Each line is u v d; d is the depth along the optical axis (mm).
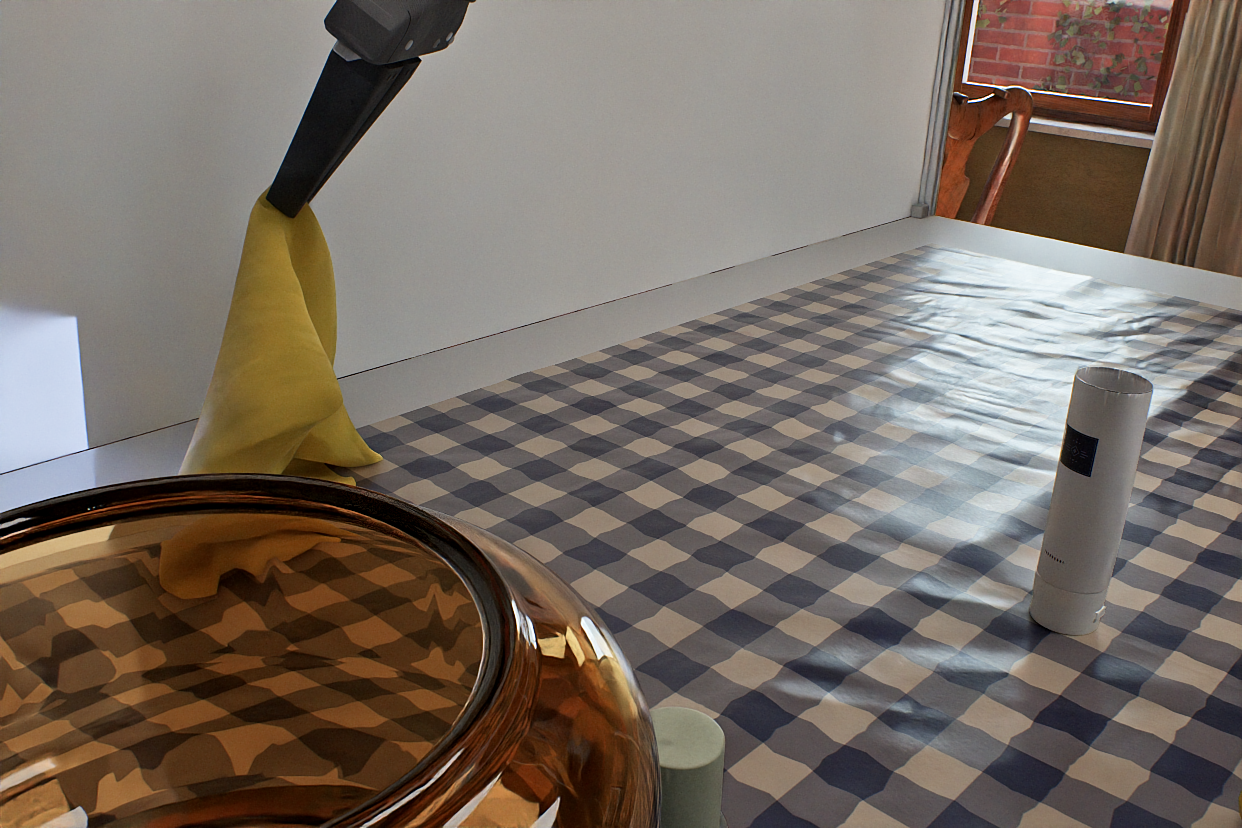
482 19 998
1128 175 3782
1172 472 873
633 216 1216
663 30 1167
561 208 1135
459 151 1022
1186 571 735
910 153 1600
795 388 1008
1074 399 625
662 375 1028
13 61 738
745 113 1304
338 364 993
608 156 1162
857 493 822
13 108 746
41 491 787
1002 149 2003
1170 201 3575
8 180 756
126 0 777
